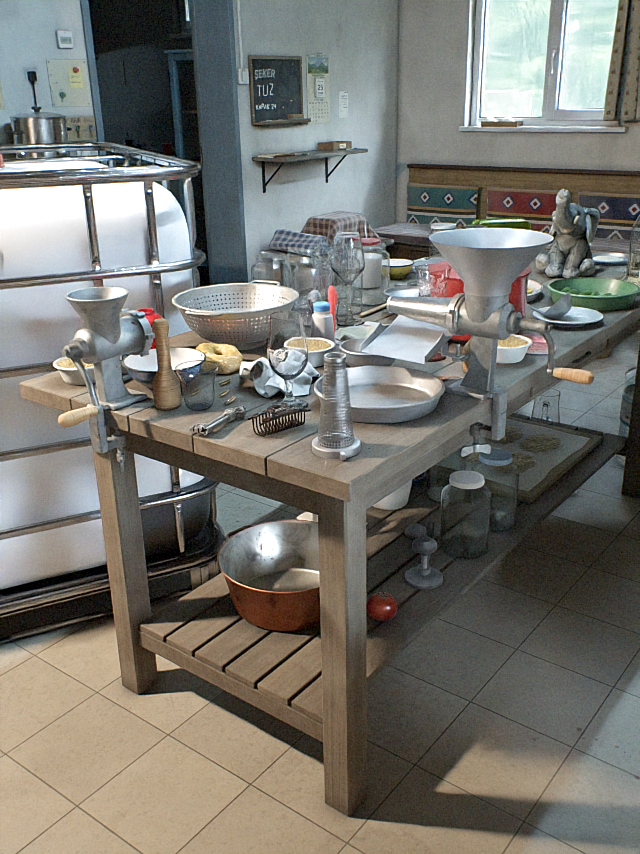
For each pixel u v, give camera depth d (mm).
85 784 1816
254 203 5223
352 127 5840
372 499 1549
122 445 1680
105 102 8046
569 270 2598
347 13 5550
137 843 1673
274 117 5193
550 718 1972
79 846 1671
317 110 5508
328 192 5779
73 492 2243
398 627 1970
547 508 2506
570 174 5587
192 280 2278
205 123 5073
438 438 1506
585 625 2304
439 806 1740
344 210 5964
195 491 2364
